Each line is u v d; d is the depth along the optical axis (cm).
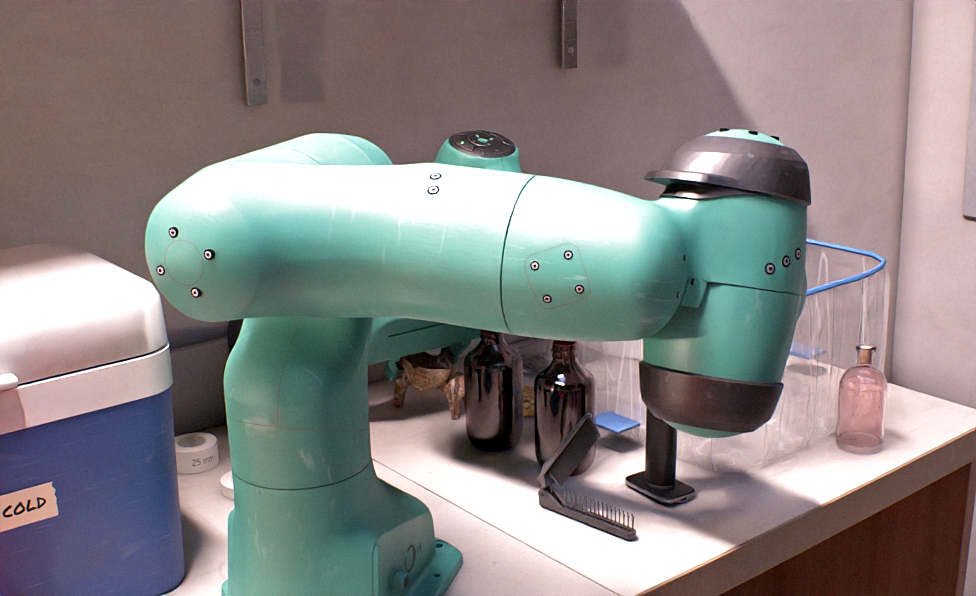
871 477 123.0
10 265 106.0
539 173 166.1
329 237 81.0
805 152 202.0
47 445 93.6
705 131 185.3
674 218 81.2
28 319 91.1
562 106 166.2
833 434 133.9
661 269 77.7
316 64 141.0
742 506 117.7
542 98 163.6
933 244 220.3
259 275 79.7
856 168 212.1
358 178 82.7
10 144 120.5
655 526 114.3
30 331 91.0
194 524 116.4
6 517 92.6
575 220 78.3
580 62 166.6
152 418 99.1
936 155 216.1
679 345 83.9
